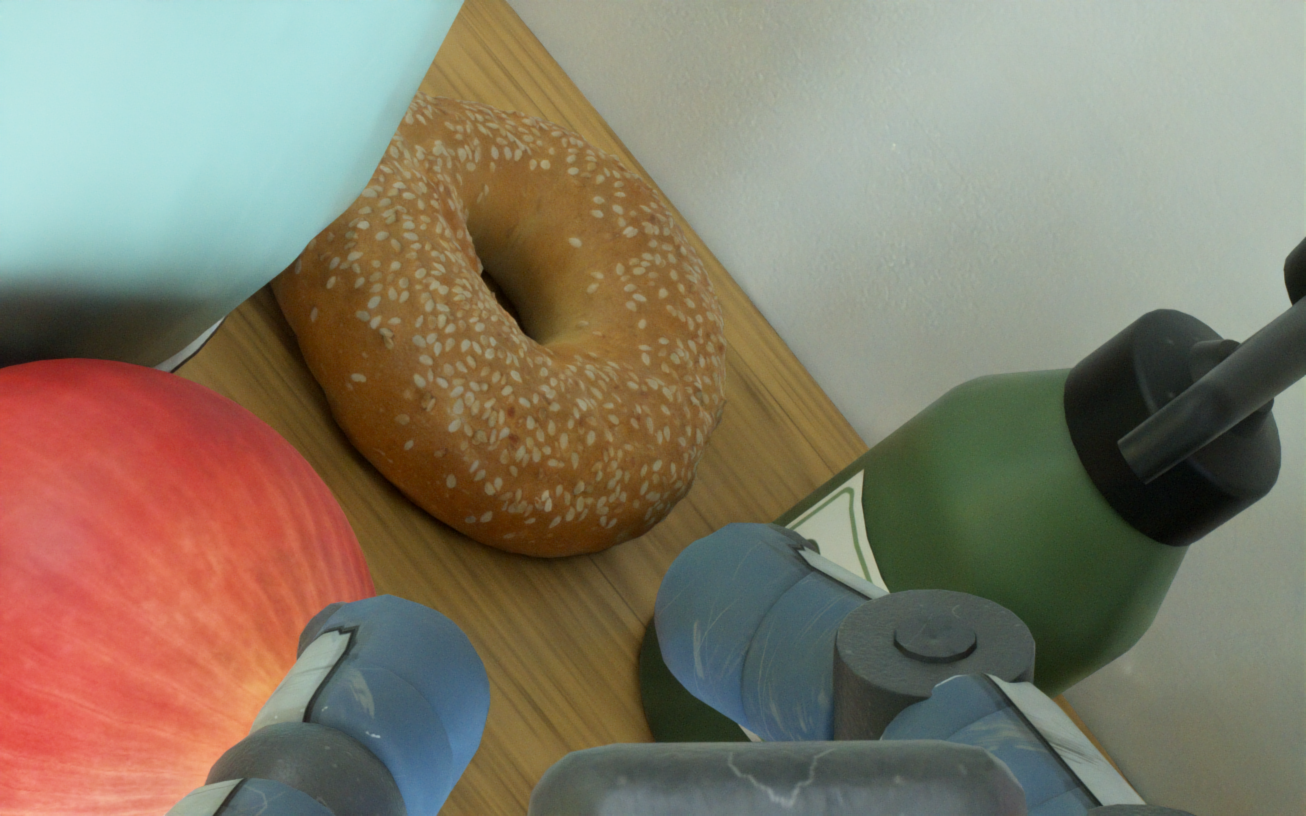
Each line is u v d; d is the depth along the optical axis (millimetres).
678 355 469
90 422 338
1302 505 482
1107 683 521
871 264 519
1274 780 506
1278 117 458
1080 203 487
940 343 516
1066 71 479
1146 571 400
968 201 501
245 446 342
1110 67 474
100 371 350
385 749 239
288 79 340
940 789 94
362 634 250
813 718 224
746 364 523
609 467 450
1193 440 335
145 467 333
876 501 419
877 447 431
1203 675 507
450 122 477
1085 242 489
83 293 356
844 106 509
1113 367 393
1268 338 348
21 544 328
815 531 430
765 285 535
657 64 530
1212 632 503
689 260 483
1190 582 502
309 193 364
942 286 511
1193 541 399
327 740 236
